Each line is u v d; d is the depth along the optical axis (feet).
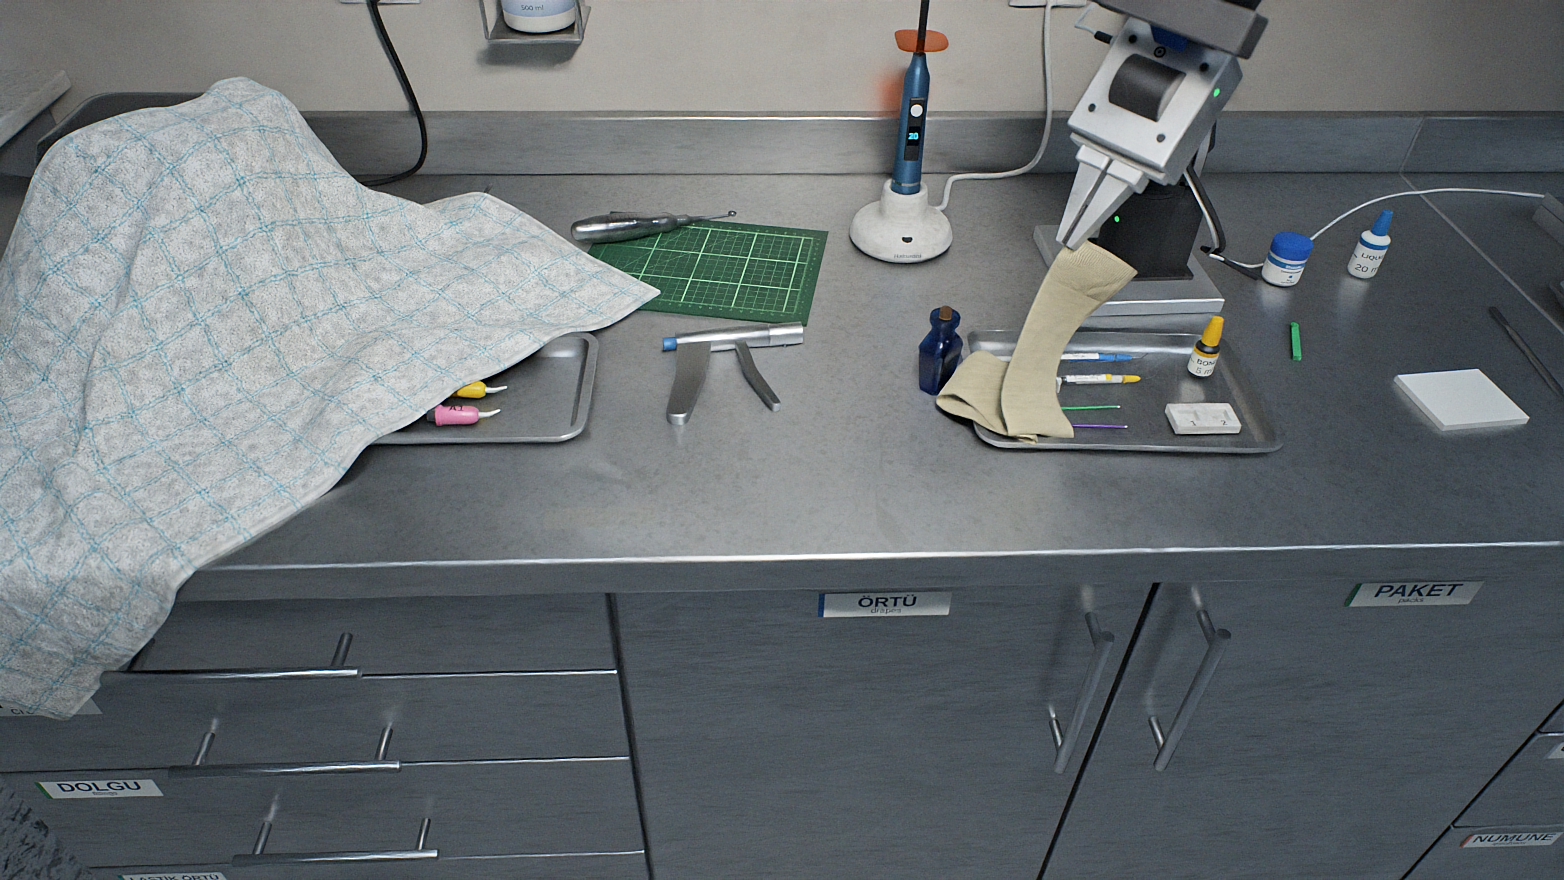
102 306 2.824
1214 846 3.806
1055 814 3.598
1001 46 3.706
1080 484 2.675
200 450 2.696
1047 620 2.863
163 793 3.279
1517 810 3.712
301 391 2.885
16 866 4.866
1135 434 2.818
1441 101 3.913
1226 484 2.685
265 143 2.941
